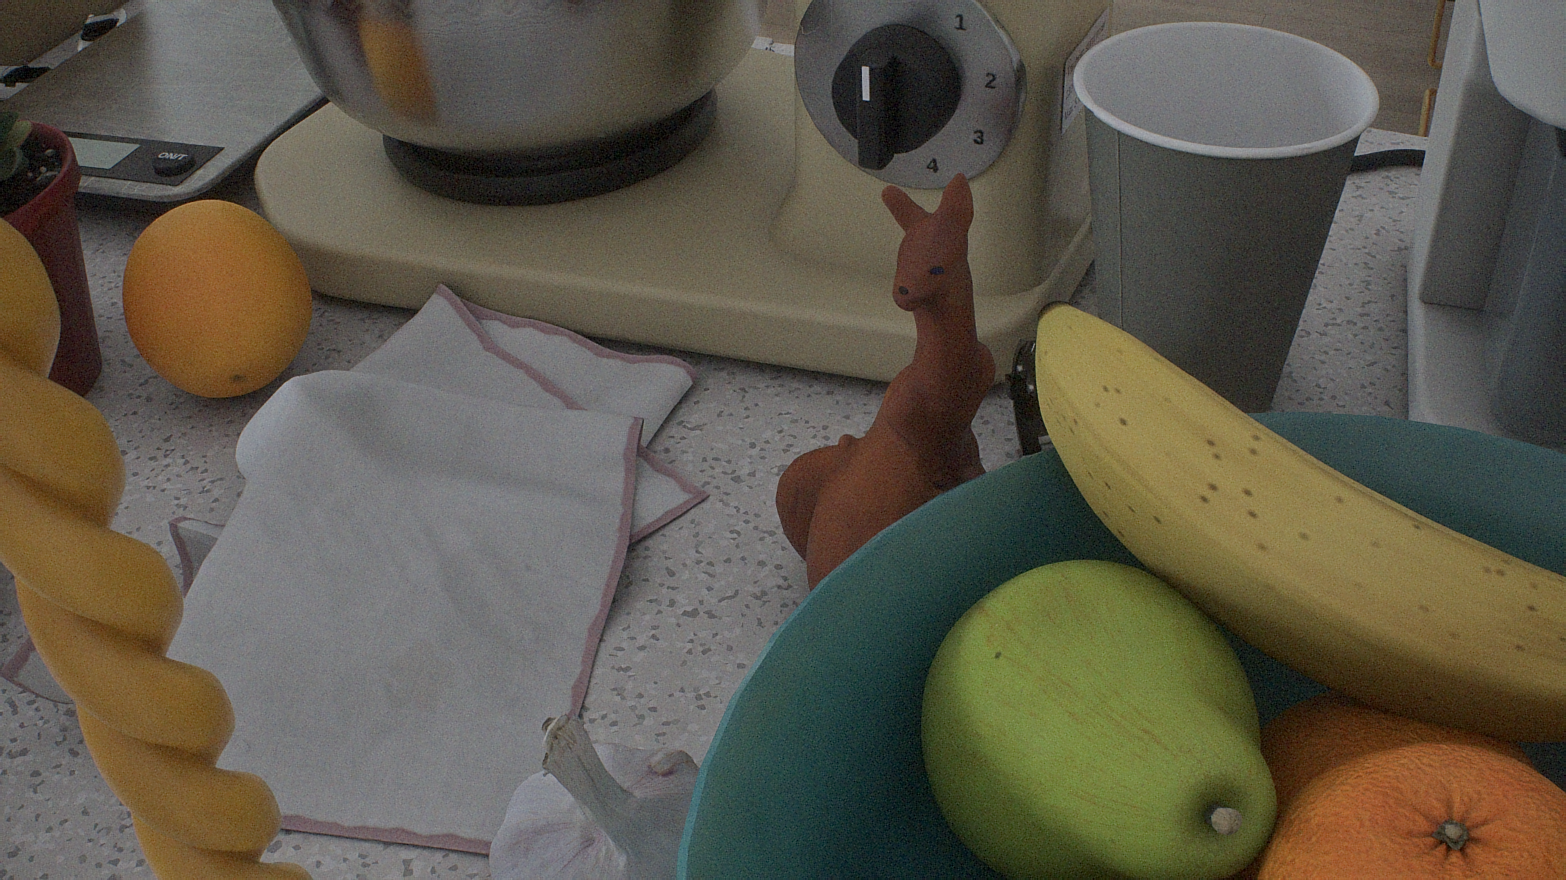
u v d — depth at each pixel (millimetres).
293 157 606
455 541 421
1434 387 461
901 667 317
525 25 483
